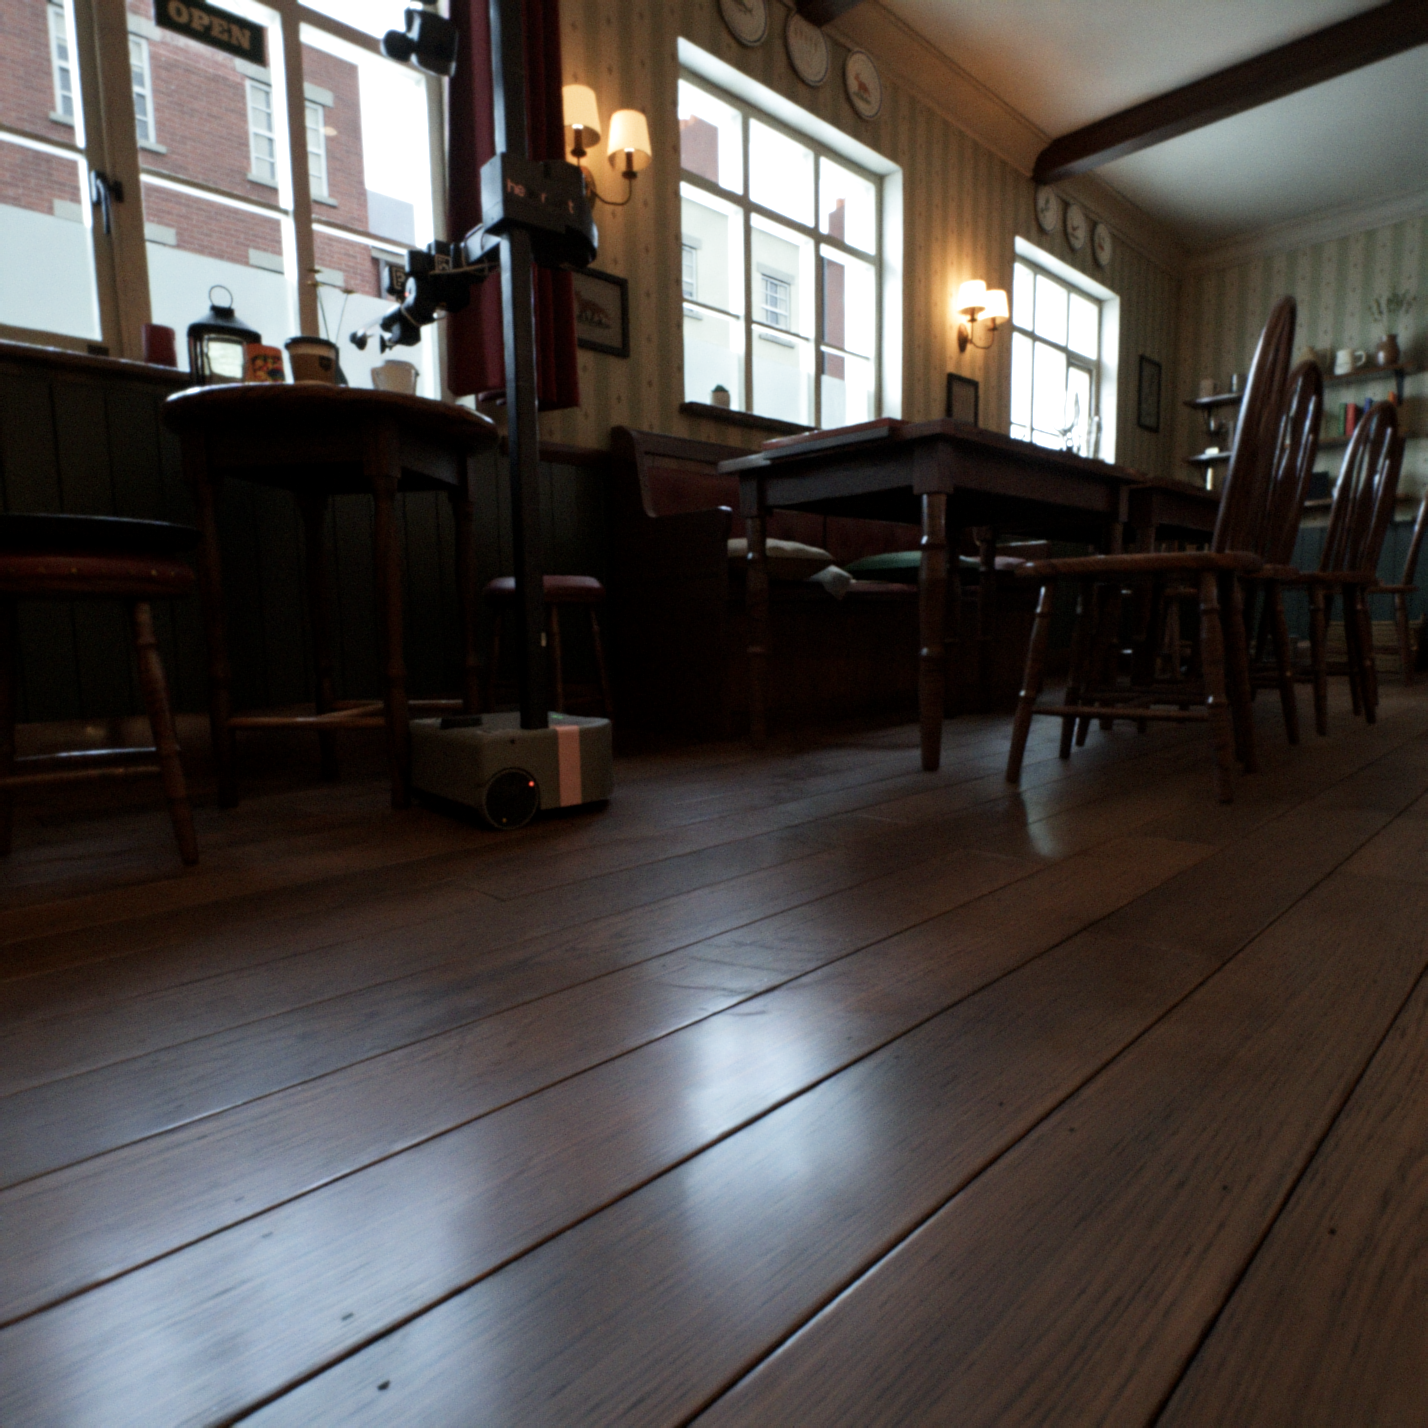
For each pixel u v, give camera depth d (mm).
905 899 1076
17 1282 466
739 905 1065
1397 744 2248
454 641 2529
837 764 2091
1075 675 2051
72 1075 685
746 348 3406
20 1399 395
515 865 1261
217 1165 565
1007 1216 504
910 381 3972
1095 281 5174
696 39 2991
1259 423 1595
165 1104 639
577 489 2784
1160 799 1631
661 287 2959
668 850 1327
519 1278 463
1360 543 2517
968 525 2903
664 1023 754
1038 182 4604
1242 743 1881
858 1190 529
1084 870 1185
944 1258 472
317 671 2013
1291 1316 429
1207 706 1604
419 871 1238
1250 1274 457
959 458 1977
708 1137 586
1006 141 4341
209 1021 774
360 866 1270
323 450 1596
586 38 2694
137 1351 420
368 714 1865
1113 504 2552
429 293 1619
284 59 2223
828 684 2945
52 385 1859
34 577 1148
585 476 2800
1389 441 2496
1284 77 3764
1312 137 4498
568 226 1465
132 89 2011
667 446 2912
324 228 2346
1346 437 5265
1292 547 2212
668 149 2940
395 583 1604
